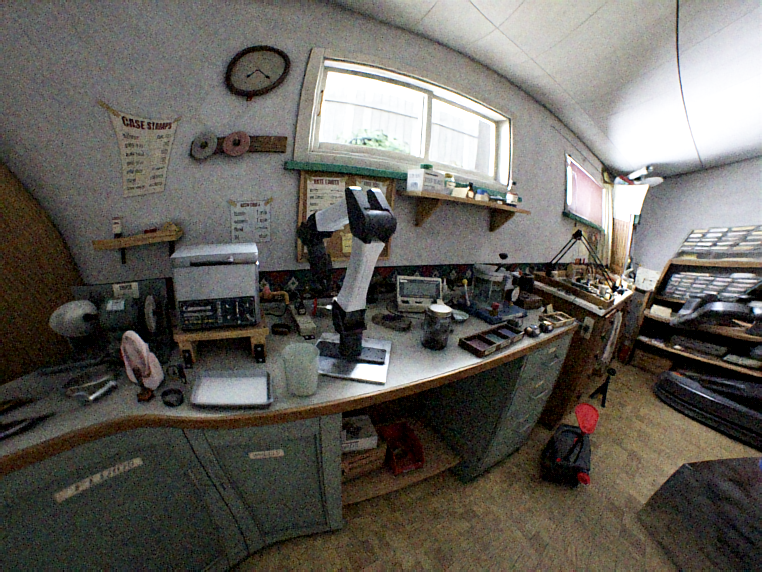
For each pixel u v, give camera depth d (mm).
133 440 398
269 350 782
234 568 686
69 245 632
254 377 644
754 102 1270
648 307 2133
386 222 629
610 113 1215
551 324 1029
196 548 568
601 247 2371
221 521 567
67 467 367
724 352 1804
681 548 834
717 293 1903
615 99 1103
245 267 662
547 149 1559
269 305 1076
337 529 876
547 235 1770
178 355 668
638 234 2352
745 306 1467
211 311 649
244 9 649
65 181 595
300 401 591
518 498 993
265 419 533
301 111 893
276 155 922
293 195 996
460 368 772
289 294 1101
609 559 806
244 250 676
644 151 1625
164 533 506
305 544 771
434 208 1129
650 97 1104
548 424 1533
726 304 1493
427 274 1374
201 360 674
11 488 352
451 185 1124
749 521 729
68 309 468
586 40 820
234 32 654
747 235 1769
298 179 986
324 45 816
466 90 1150
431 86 1099
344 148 1076
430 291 1201
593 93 1072
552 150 1590
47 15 545
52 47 551
